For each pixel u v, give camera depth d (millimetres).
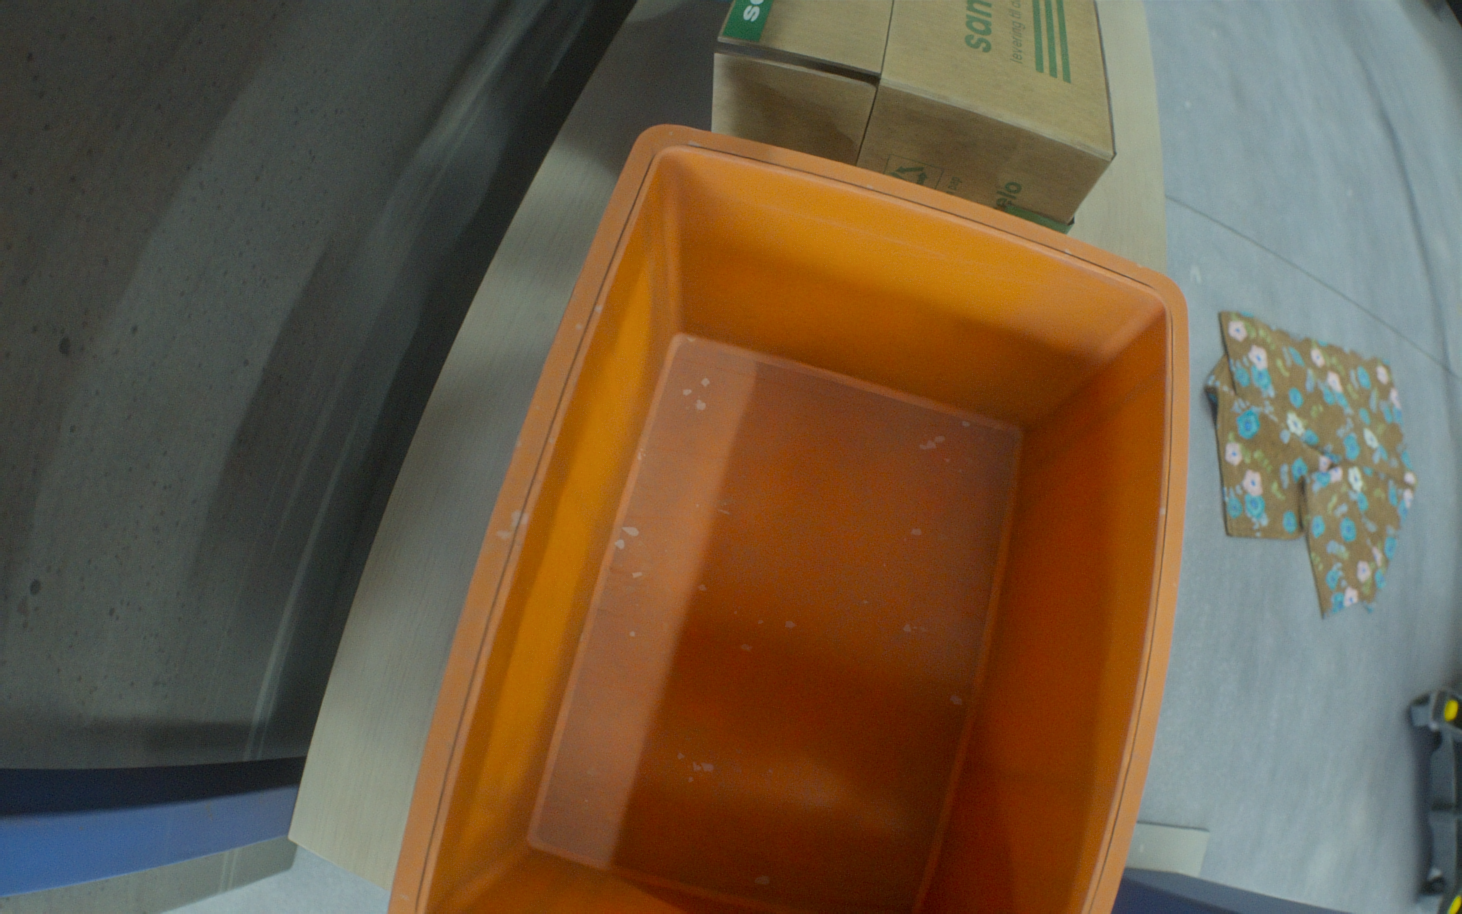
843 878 448
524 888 356
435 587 507
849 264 412
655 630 492
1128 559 331
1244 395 784
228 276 374
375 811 459
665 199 390
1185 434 322
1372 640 709
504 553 296
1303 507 740
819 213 376
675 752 470
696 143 355
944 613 501
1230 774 665
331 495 576
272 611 518
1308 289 856
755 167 354
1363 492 764
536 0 626
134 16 220
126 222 275
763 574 505
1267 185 909
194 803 329
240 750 493
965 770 461
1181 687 694
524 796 418
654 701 479
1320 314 845
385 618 499
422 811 265
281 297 435
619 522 511
